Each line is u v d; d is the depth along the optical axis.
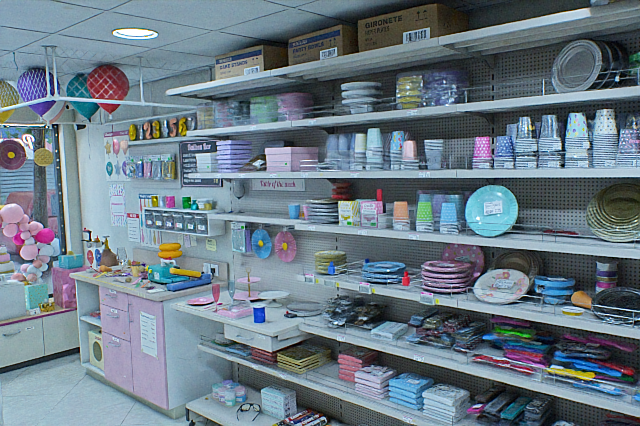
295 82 3.284
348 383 3.082
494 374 2.346
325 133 3.342
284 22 2.860
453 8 2.450
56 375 4.829
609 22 2.020
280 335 3.043
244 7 2.560
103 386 4.556
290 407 3.534
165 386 3.850
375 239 3.167
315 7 2.595
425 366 3.081
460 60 2.710
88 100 3.407
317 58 2.771
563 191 2.433
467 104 2.326
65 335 5.255
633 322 1.982
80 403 4.239
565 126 2.404
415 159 2.596
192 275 4.037
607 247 2.012
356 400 2.884
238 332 3.213
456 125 2.754
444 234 2.478
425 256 2.939
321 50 2.745
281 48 3.230
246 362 3.480
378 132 2.737
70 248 5.784
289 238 3.542
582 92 2.018
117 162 5.196
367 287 2.761
